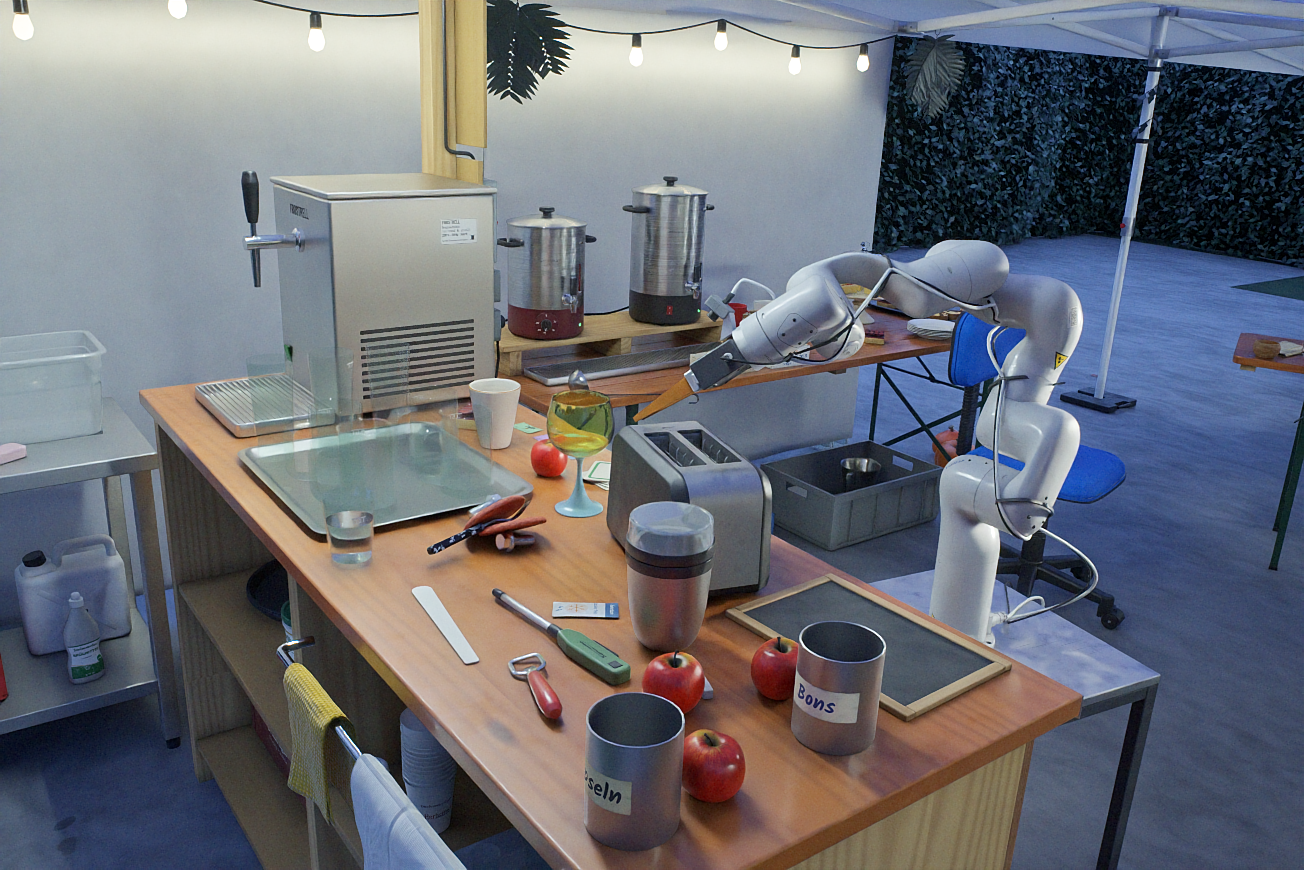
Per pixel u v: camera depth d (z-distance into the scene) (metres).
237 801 2.271
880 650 1.134
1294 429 5.655
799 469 4.262
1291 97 11.136
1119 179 13.027
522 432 2.080
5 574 2.923
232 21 2.876
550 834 0.983
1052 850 2.410
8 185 2.674
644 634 1.288
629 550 1.265
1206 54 5.736
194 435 1.984
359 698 1.696
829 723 1.107
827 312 1.441
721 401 4.337
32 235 2.736
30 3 2.593
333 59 3.062
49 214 2.746
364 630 1.325
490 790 1.065
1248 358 3.770
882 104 4.415
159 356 3.008
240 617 2.215
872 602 1.442
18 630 2.744
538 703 1.166
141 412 3.021
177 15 2.697
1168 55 5.321
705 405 4.292
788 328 1.455
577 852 0.962
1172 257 11.799
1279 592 3.740
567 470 1.891
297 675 1.366
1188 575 3.847
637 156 3.772
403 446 1.972
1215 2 3.323
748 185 4.108
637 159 3.775
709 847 0.975
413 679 1.224
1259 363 3.756
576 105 3.574
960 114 10.771
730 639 1.343
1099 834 2.468
